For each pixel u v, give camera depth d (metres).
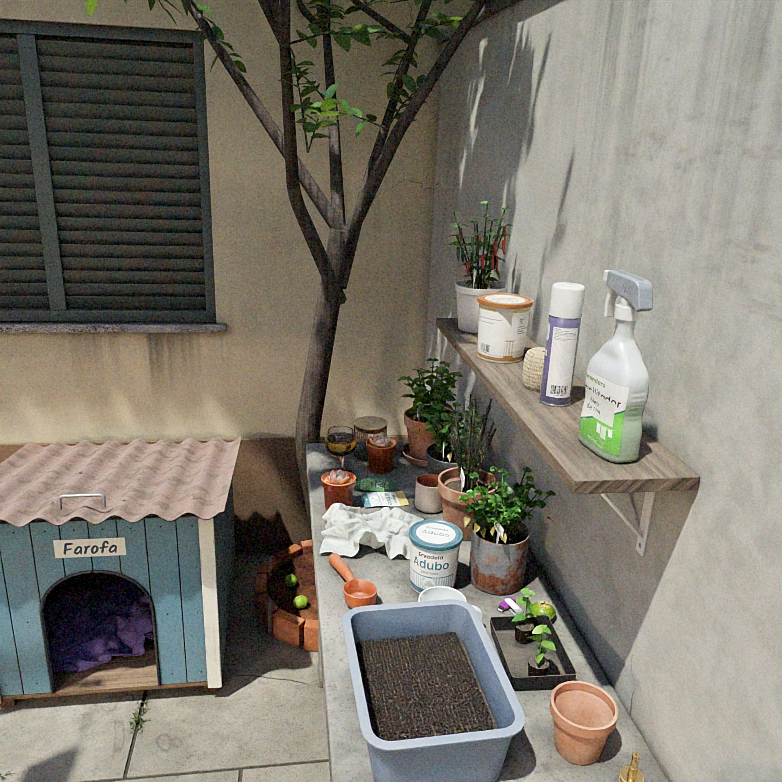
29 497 2.142
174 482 2.314
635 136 1.190
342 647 1.357
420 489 1.840
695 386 1.025
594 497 1.366
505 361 1.495
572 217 1.453
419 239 2.847
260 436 3.027
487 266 1.704
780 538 0.852
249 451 3.030
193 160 2.683
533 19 1.663
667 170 1.092
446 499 1.699
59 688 2.282
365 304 2.903
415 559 1.506
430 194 2.795
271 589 2.822
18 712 2.273
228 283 2.795
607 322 1.302
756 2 0.883
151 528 2.126
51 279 2.731
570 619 1.464
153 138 2.629
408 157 2.736
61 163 2.612
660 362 1.120
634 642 1.215
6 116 2.534
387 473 2.072
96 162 2.626
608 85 1.286
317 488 1.967
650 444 1.115
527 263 1.725
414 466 2.124
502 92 1.903
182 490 2.283
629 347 1.012
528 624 1.378
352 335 2.938
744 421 0.916
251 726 2.255
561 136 1.505
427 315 2.937
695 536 1.030
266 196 2.708
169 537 2.144
